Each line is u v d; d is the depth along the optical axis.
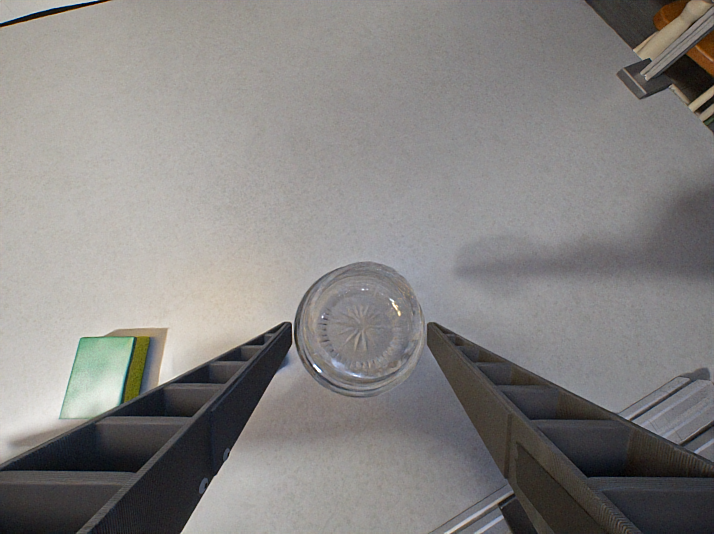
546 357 0.308
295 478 0.267
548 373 0.303
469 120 0.398
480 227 0.351
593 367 0.307
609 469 0.063
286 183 0.359
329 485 0.267
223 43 0.423
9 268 0.315
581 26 0.463
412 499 0.266
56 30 0.419
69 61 0.403
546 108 0.410
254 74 0.408
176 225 0.337
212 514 0.257
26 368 0.286
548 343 0.313
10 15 0.417
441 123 0.395
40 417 0.274
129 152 0.363
